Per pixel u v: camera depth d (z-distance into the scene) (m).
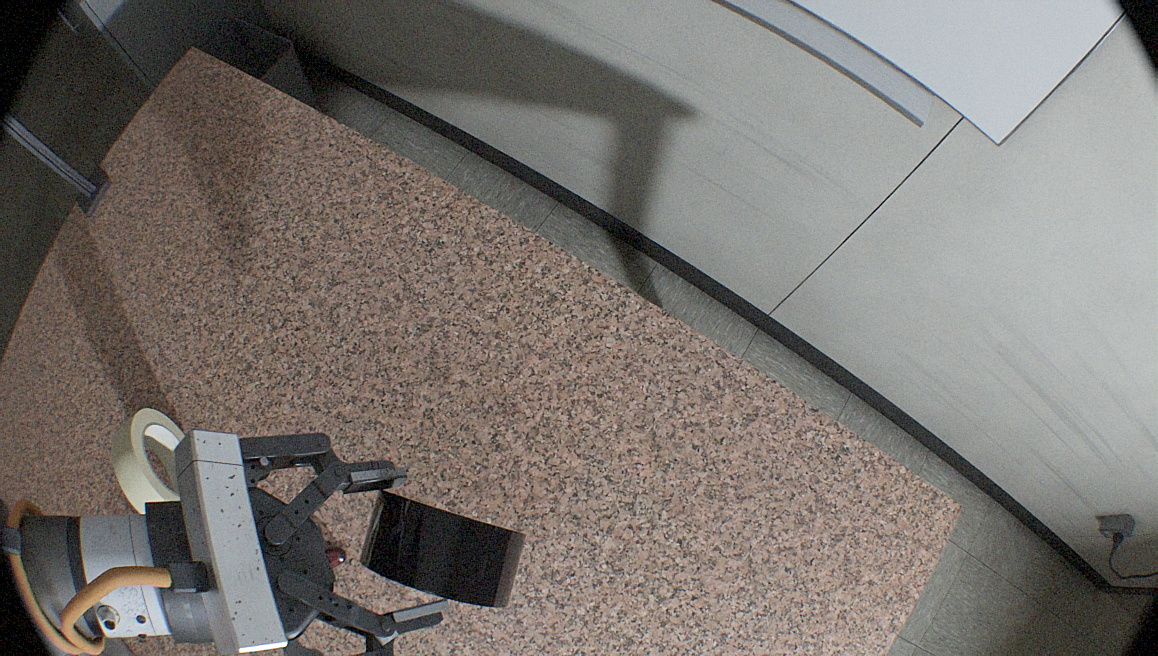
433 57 1.169
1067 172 0.458
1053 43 0.338
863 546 0.480
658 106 0.905
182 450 0.185
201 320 0.521
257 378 0.508
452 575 0.294
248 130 0.581
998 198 0.582
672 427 0.506
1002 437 1.040
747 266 1.203
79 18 0.940
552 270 0.539
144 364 0.507
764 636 0.459
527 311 0.529
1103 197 0.434
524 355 0.519
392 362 0.515
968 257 0.715
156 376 0.505
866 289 0.980
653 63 0.812
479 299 0.531
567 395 0.512
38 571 0.132
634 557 0.478
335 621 0.255
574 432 0.504
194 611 0.186
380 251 0.542
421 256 0.541
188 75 0.610
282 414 0.500
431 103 1.404
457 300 0.531
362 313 0.526
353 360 0.515
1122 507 0.825
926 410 1.201
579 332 0.525
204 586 0.161
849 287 1.013
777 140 0.800
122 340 0.513
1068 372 0.713
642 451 0.501
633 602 0.468
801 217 0.931
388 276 0.536
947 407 1.119
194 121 0.588
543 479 0.493
